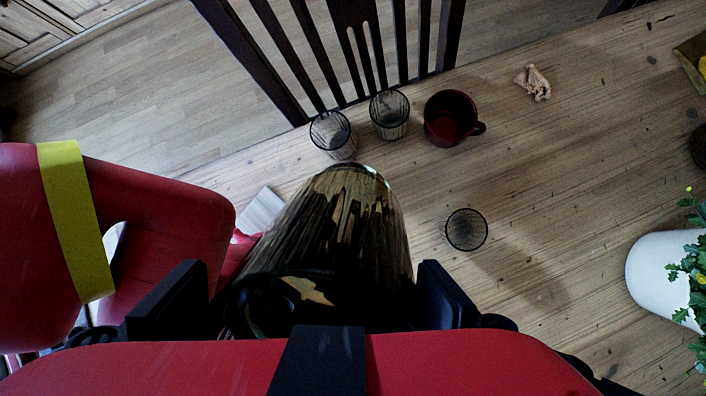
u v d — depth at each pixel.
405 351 0.052
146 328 0.070
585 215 0.565
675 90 0.600
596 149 0.582
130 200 0.213
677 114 0.593
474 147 0.580
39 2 1.121
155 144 1.354
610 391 0.071
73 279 0.195
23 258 0.165
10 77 1.401
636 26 0.619
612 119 0.590
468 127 0.539
